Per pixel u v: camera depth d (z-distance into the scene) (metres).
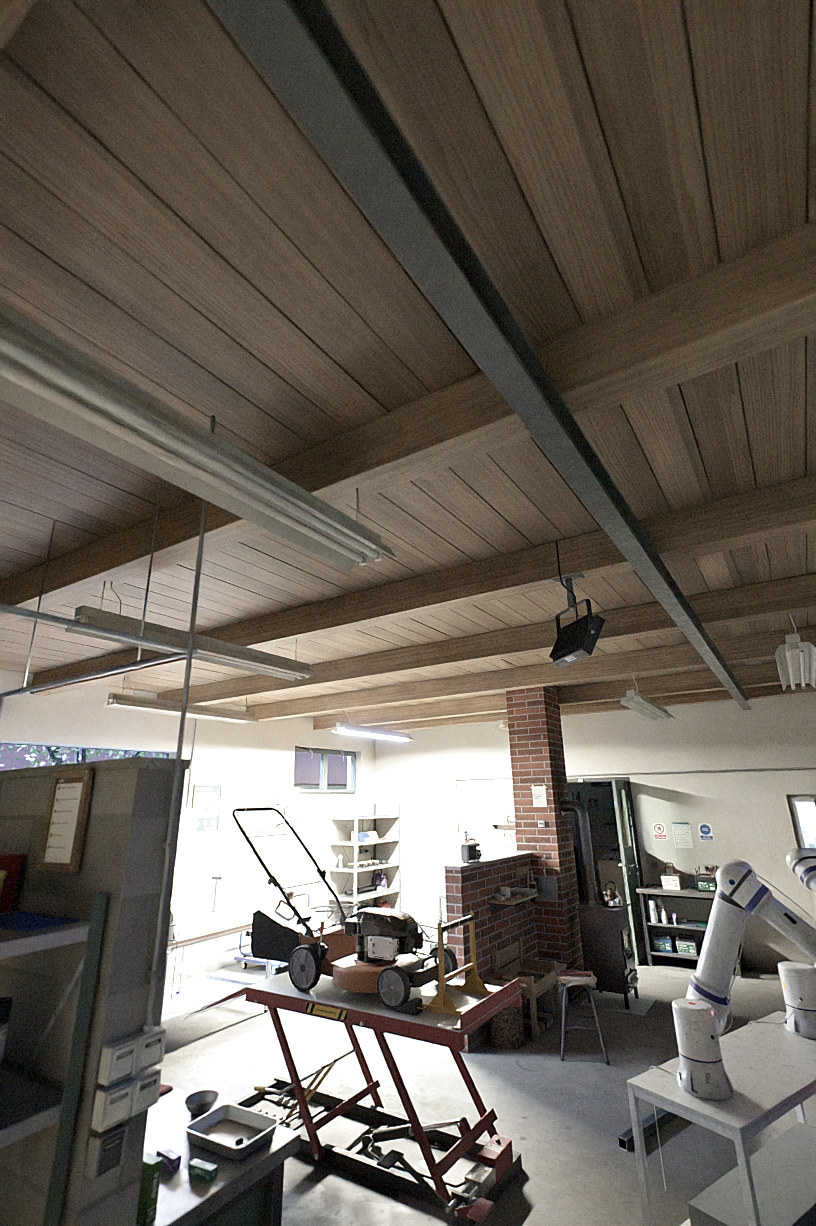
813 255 1.358
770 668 5.859
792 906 6.592
